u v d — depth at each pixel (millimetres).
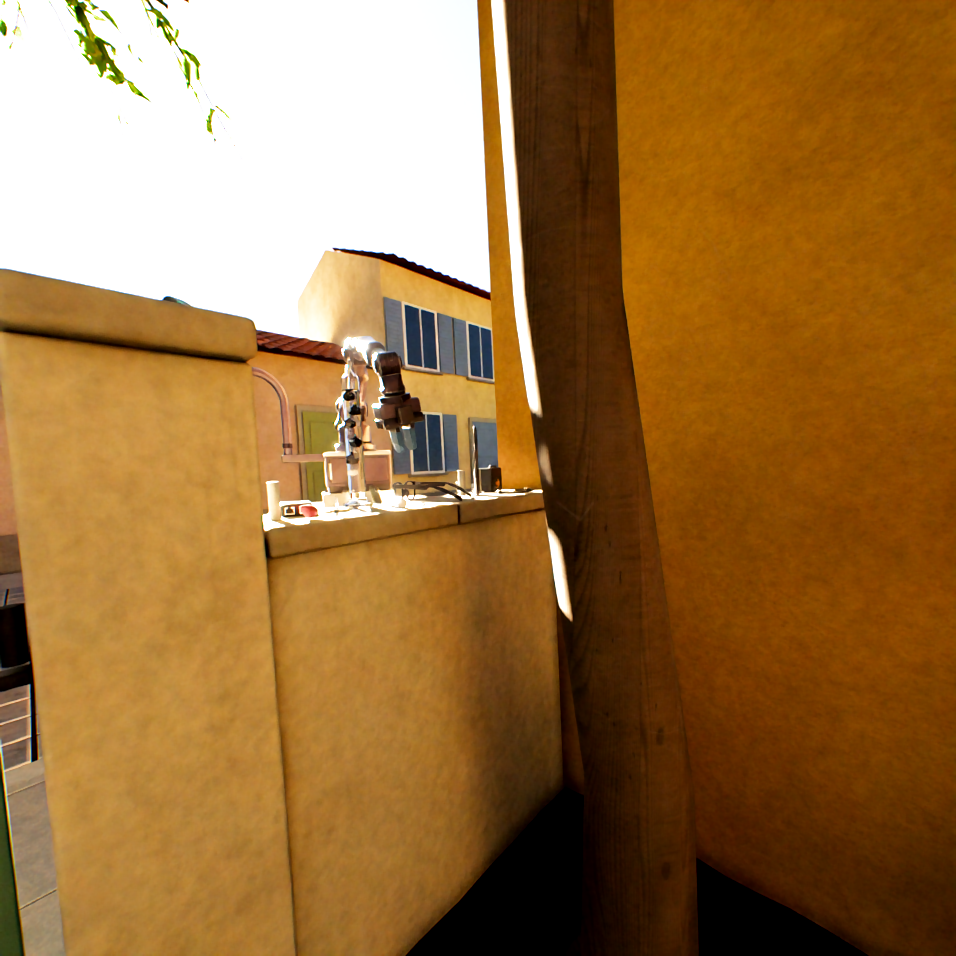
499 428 1311
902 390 709
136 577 510
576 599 560
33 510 448
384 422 915
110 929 494
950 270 663
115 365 496
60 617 463
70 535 469
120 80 1446
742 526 883
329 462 1339
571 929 857
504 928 862
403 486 941
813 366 785
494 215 1263
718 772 950
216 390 571
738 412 872
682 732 599
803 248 782
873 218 717
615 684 556
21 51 1357
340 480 1350
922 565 708
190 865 551
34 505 449
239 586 592
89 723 480
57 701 462
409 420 924
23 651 459
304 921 681
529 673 1115
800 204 781
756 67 810
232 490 586
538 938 844
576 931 853
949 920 717
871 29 702
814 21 749
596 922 653
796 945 810
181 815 544
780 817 875
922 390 693
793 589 831
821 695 813
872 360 731
